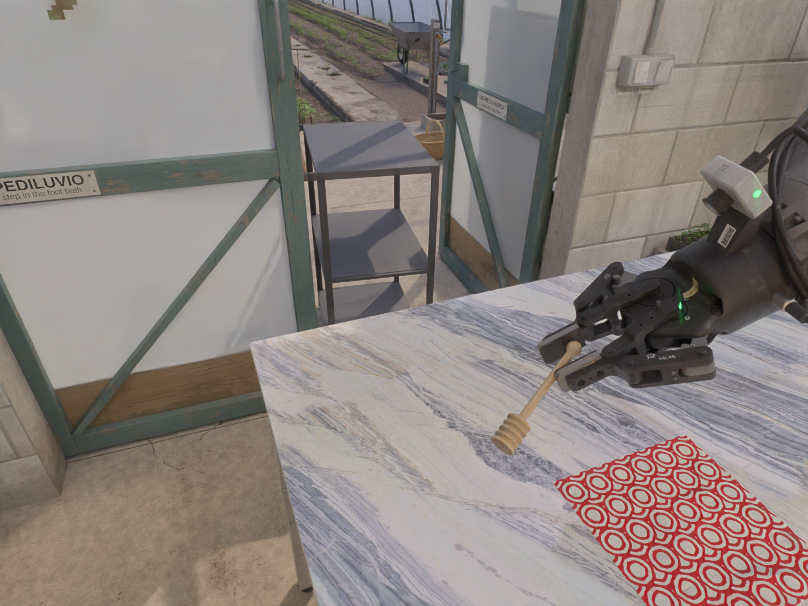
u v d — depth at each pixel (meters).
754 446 0.843
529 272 2.184
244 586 1.474
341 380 0.958
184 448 1.881
